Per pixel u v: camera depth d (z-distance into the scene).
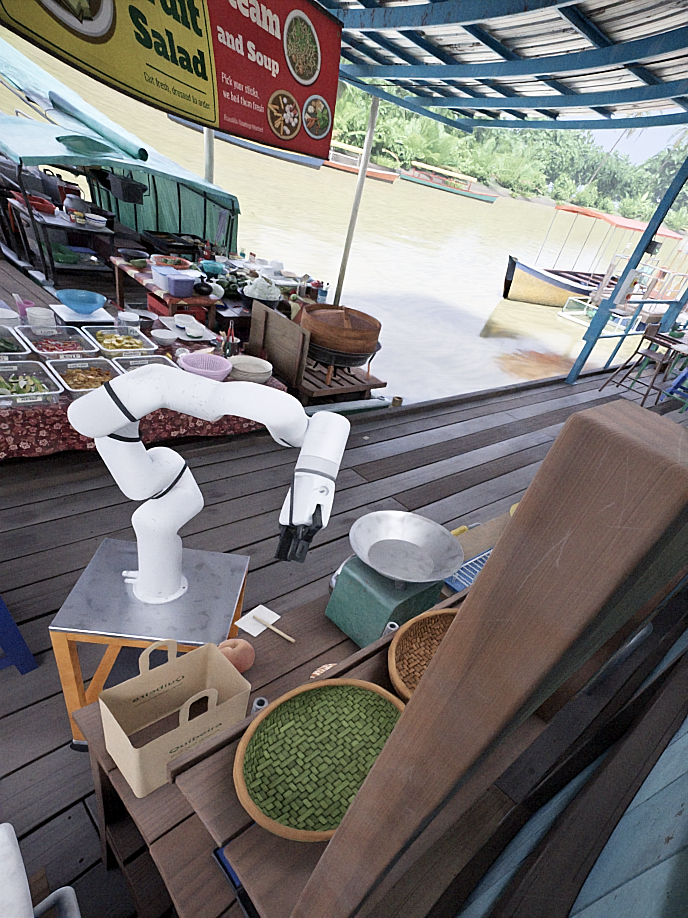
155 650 1.626
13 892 0.865
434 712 0.235
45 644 1.892
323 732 0.701
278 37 3.984
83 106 5.859
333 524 2.852
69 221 4.693
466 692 0.216
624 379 6.116
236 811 0.602
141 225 6.950
